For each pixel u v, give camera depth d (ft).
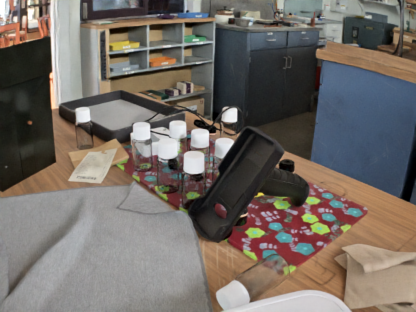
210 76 11.189
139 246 1.717
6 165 2.093
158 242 1.753
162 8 10.876
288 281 1.519
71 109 3.483
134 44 9.307
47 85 2.294
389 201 2.115
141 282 1.492
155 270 1.568
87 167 2.424
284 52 11.441
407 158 5.270
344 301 1.377
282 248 1.711
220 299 1.361
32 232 1.747
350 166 6.131
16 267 1.486
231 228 1.738
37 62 2.115
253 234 1.814
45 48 2.156
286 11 13.779
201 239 1.793
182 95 10.708
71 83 9.394
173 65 10.123
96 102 3.662
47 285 1.390
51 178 2.293
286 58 11.410
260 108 11.450
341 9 15.762
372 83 5.485
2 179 2.076
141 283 1.487
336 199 2.123
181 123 2.374
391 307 1.286
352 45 5.975
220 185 1.927
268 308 1.088
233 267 1.607
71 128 3.119
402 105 5.163
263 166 1.682
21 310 1.210
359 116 5.802
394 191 5.553
